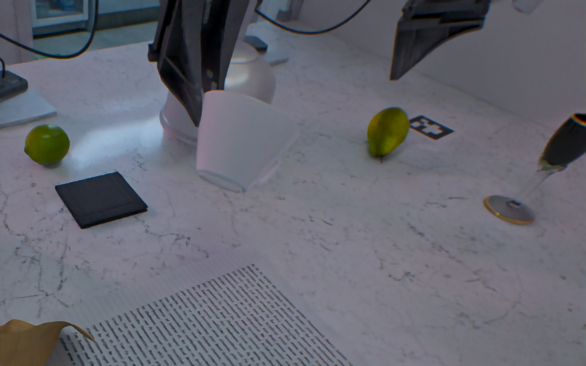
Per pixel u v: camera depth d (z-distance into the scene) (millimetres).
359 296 519
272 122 396
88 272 513
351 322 491
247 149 408
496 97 915
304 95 885
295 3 1165
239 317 484
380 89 934
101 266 521
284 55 998
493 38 883
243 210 615
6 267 509
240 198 634
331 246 577
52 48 3295
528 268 576
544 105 858
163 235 567
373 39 1068
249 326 477
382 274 548
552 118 855
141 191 627
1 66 849
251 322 481
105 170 656
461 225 629
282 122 398
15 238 543
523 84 872
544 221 651
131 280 510
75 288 495
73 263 521
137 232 567
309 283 528
